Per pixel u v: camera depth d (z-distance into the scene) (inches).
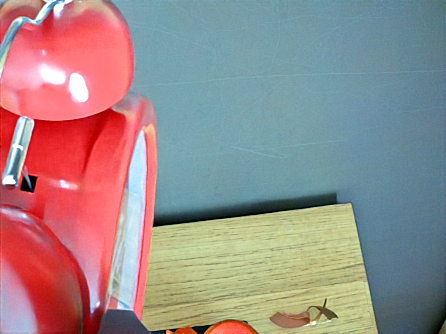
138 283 11.70
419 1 21.00
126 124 8.37
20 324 6.25
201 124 23.91
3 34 7.49
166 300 25.10
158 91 22.48
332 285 25.38
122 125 8.34
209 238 26.49
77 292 6.88
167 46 21.12
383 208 29.24
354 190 27.97
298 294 25.20
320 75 22.89
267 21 20.90
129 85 8.25
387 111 24.65
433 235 31.49
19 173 7.01
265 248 26.25
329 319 24.46
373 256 32.10
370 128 25.23
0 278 6.26
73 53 7.44
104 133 8.18
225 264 25.89
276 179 26.75
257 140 24.91
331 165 26.55
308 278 25.55
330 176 27.06
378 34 21.83
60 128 8.19
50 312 6.39
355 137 25.50
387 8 21.07
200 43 21.21
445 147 26.67
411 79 23.57
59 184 7.73
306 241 26.39
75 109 7.58
